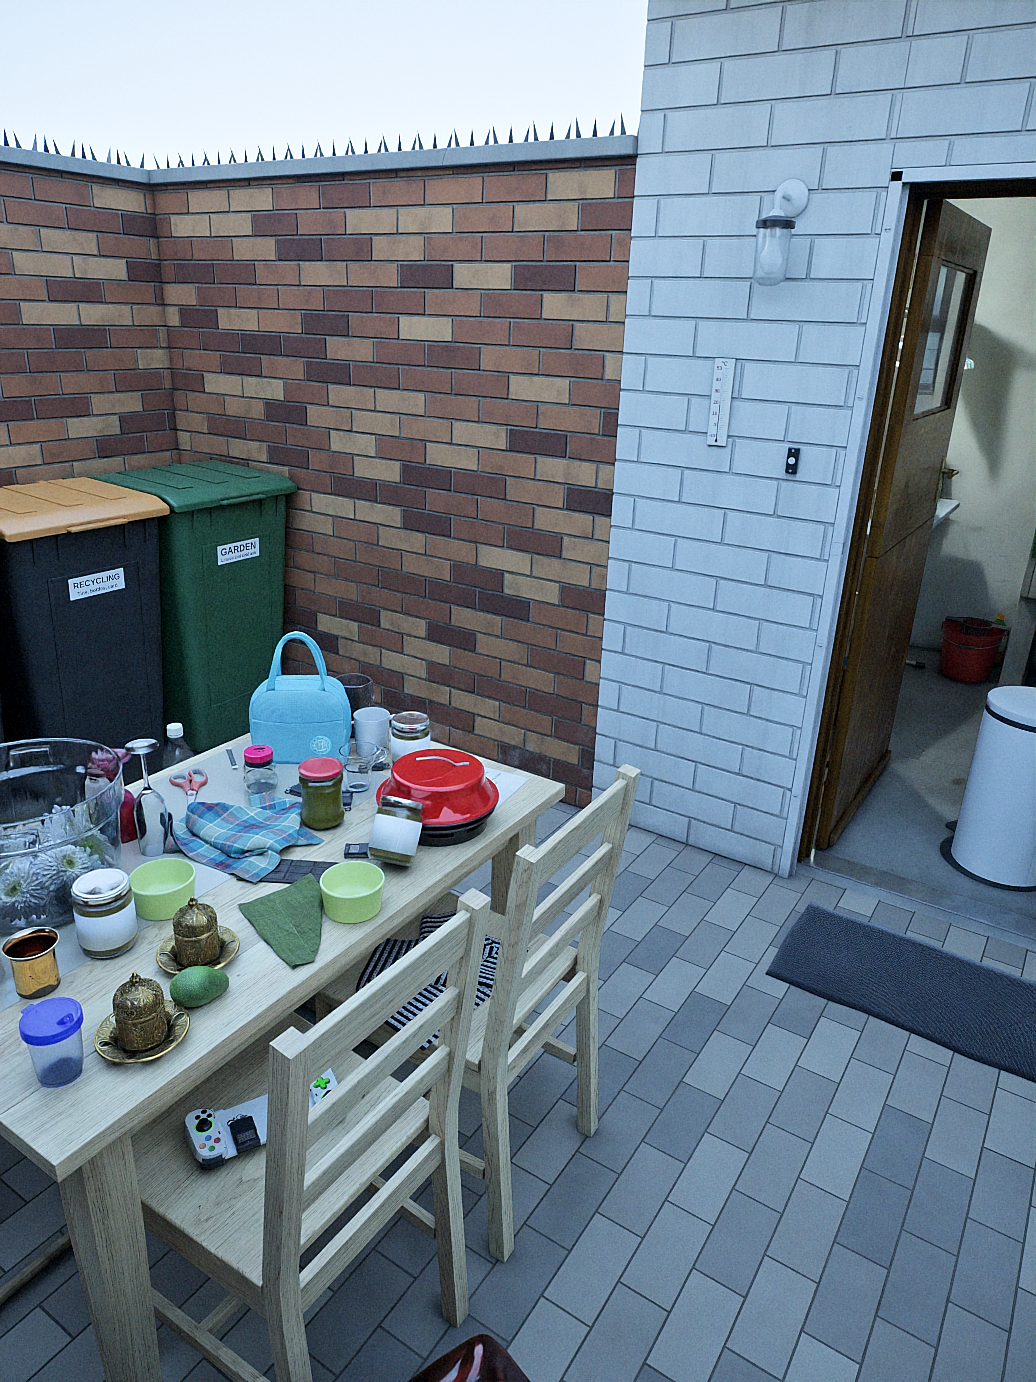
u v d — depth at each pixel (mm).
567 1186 1934
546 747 3417
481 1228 1838
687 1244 1821
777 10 2324
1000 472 4806
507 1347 1629
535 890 1474
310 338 3458
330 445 3568
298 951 1486
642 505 2922
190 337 3803
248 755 1925
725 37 2406
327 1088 1529
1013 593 4938
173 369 3923
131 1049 1267
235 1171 1420
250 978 1426
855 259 2392
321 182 3233
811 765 2901
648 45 2513
